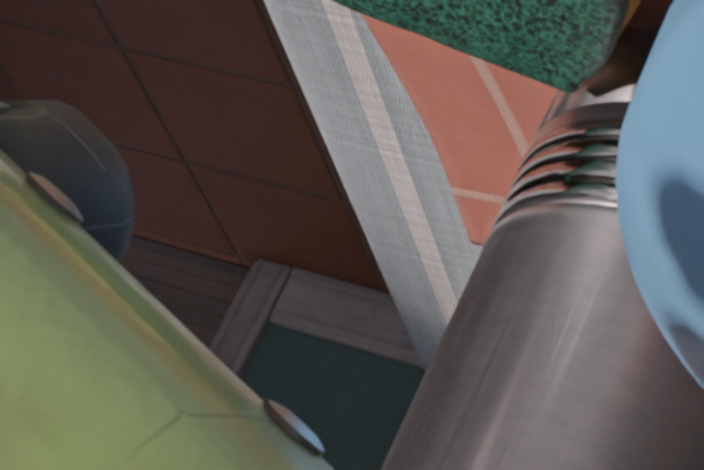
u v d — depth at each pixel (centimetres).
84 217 9.8
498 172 42.5
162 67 241.4
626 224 16.4
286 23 40.9
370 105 42.6
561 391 29.6
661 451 29.1
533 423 29.4
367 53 40.4
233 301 286.1
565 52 31.9
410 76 40.3
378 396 268.5
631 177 15.5
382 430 264.8
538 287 31.2
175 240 298.0
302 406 271.0
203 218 283.6
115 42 241.0
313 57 41.7
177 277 313.9
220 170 264.1
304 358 276.1
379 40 39.5
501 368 30.5
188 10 223.5
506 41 32.4
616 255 30.9
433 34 33.4
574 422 29.2
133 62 244.1
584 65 32.0
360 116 43.3
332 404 269.8
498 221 34.3
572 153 33.0
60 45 249.7
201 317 327.5
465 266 48.4
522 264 31.9
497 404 30.0
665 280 16.2
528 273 31.6
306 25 40.5
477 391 30.5
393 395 267.9
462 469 29.5
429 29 33.2
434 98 40.7
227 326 281.8
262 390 274.6
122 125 265.0
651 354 29.8
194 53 233.4
